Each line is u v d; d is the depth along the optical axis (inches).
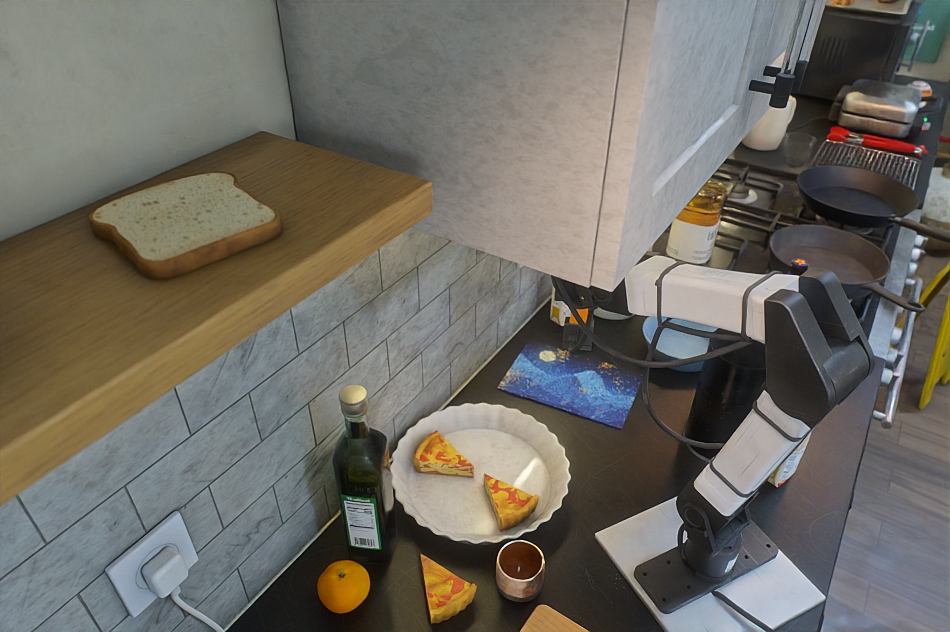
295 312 29.97
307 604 34.55
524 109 20.53
